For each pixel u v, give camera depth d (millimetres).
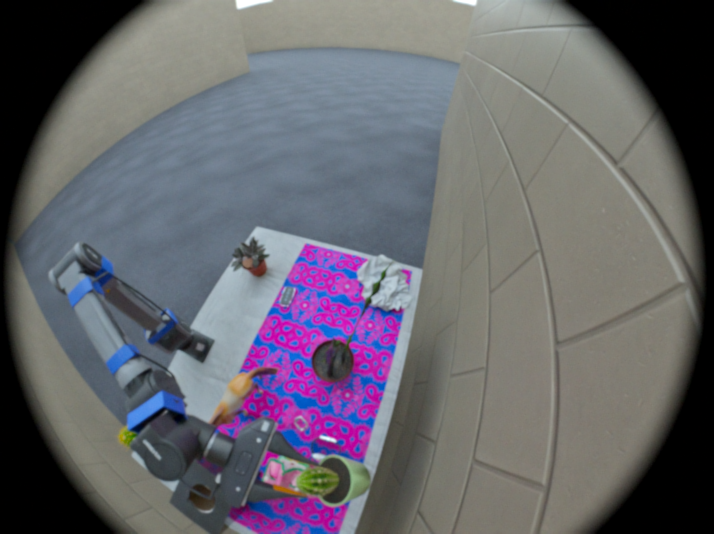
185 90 5242
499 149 647
